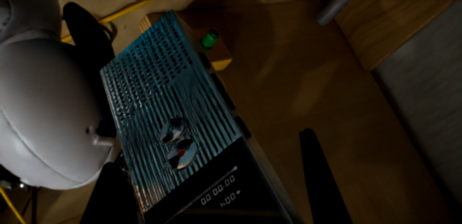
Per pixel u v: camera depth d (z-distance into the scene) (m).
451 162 0.660
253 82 0.593
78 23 0.291
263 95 0.591
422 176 0.650
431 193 0.644
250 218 0.117
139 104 0.162
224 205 0.123
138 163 0.148
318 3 0.717
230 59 0.565
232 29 0.617
